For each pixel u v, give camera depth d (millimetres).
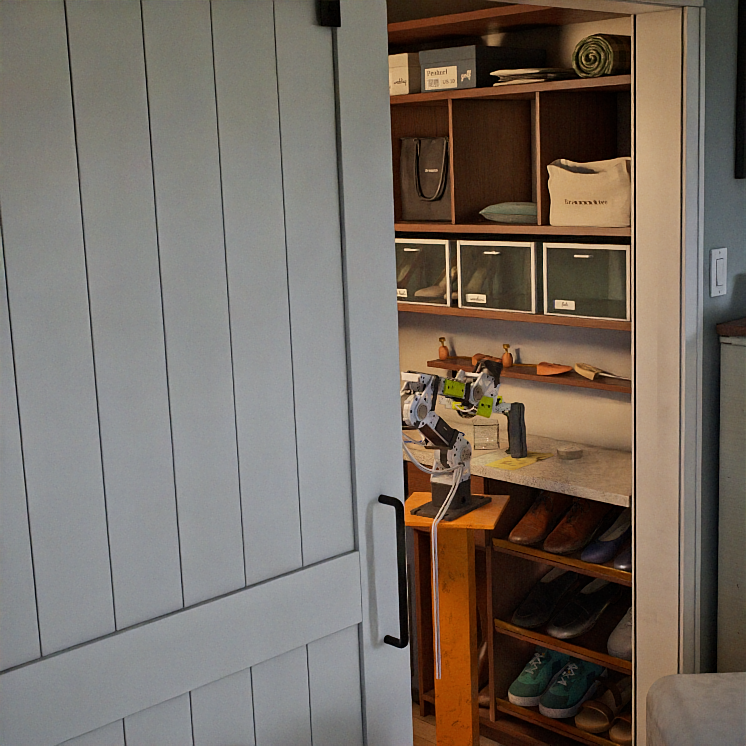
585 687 3440
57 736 1689
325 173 1946
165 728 1832
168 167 1736
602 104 3286
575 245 3079
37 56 1577
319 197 1942
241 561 1904
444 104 3643
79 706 1710
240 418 1874
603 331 3483
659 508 2948
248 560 1914
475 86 3250
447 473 3188
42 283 1614
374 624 2118
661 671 3018
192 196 1770
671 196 2793
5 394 1593
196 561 1842
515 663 3571
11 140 1563
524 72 3119
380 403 2073
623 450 3496
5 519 1611
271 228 1880
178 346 1779
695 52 2738
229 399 1855
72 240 1639
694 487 2927
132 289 1714
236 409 1867
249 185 1841
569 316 3128
